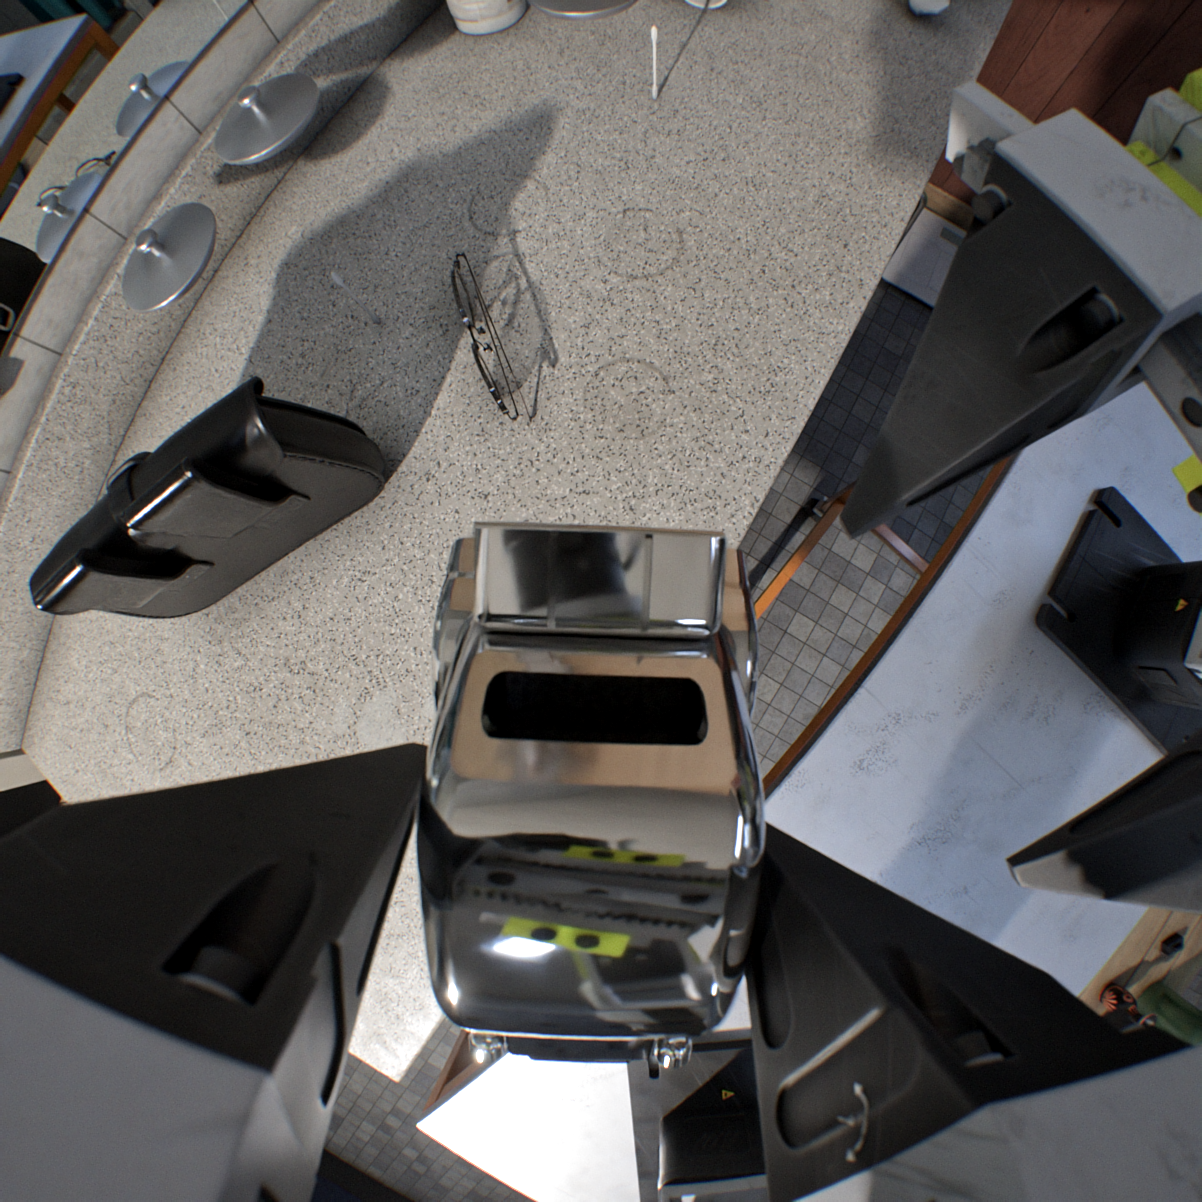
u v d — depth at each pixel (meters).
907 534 1.175
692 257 0.368
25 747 0.421
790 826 0.341
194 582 0.336
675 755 0.073
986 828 0.328
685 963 0.067
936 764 0.333
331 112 0.395
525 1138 0.352
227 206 0.372
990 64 0.712
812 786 0.341
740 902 0.066
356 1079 1.271
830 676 1.185
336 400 0.390
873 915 0.064
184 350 0.407
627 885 0.066
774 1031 0.062
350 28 0.342
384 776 0.072
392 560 0.383
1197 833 0.056
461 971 0.067
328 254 0.395
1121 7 0.474
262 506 0.269
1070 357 0.068
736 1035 0.340
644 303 0.371
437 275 0.385
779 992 0.065
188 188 0.328
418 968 0.377
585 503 0.372
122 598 0.262
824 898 0.067
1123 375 0.075
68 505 0.384
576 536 0.084
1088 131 0.059
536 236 0.379
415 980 0.377
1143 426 0.320
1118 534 0.313
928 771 0.334
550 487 0.374
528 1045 0.100
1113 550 0.313
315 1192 1.117
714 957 0.067
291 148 0.387
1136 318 0.059
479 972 0.067
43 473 0.345
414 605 0.381
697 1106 0.331
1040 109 0.732
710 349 0.366
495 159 0.384
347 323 0.391
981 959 0.055
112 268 0.319
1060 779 0.323
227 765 0.394
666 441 0.368
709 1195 0.255
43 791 0.980
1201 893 0.054
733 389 0.364
